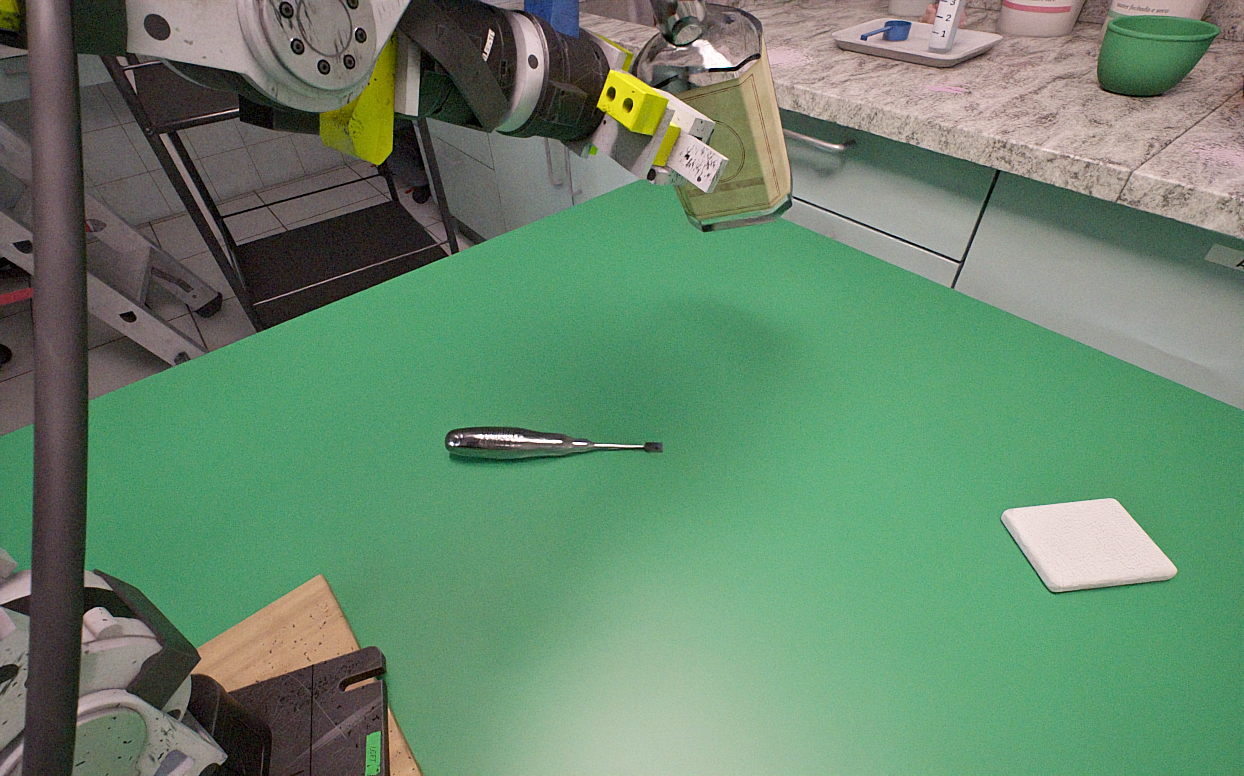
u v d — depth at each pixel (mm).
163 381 636
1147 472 488
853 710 367
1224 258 586
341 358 651
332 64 207
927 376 585
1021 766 341
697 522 473
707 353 628
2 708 192
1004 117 697
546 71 301
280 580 452
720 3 1401
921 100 753
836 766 345
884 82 814
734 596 425
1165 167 580
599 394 589
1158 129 649
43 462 92
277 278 1185
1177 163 585
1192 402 543
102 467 547
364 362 644
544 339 659
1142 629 395
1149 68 692
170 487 526
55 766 96
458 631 416
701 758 351
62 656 93
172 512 505
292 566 461
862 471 503
